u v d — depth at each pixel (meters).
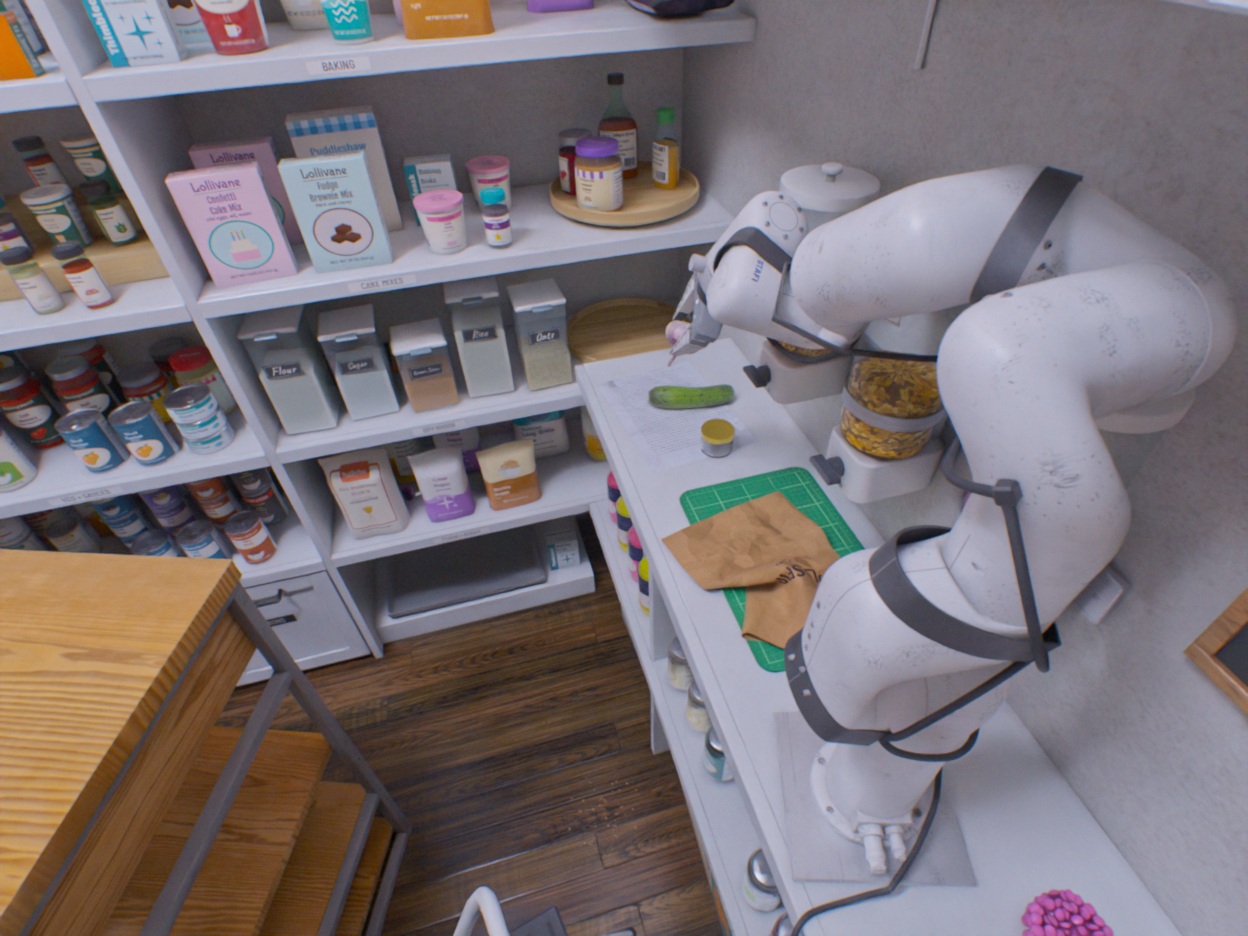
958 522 0.440
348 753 1.226
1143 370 0.344
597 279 1.687
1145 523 0.594
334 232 1.143
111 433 1.298
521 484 1.647
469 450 1.733
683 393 1.257
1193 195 0.497
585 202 1.268
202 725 0.872
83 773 0.662
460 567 1.998
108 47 0.898
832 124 0.932
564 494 1.722
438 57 0.982
